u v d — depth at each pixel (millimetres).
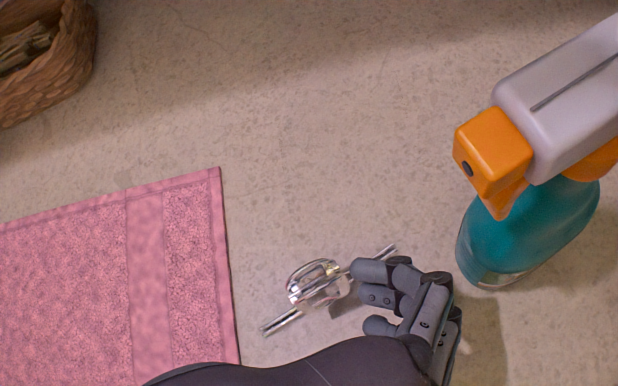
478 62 355
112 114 424
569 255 292
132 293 354
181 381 126
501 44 355
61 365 348
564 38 344
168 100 412
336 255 332
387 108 360
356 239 332
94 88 442
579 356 268
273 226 350
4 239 407
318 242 338
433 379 167
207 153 384
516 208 197
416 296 194
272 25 413
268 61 400
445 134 342
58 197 409
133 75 434
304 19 407
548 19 352
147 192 381
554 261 294
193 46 427
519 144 103
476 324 294
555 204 181
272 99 386
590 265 286
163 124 405
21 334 367
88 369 341
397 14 386
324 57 388
